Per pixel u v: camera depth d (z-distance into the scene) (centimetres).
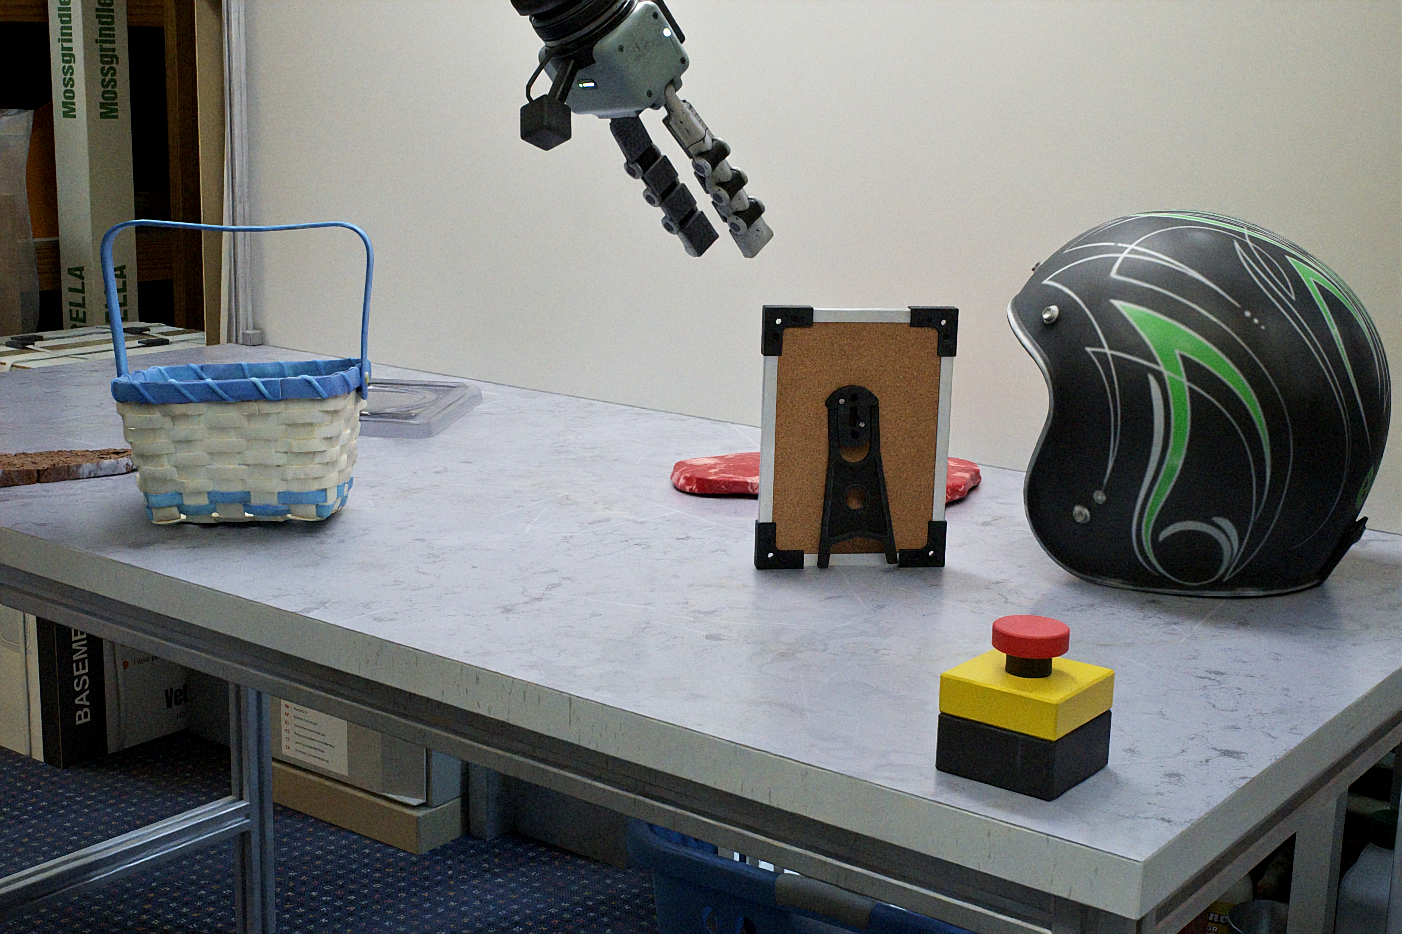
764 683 111.0
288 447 139.5
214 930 254.4
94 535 141.0
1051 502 134.2
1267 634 123.3
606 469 168.3
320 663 121.9
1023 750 94.4
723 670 113.2
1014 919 93.4
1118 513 130.6
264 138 229.2
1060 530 134.5
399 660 117.1
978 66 168.1
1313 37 149.5
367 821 285.7
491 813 285.5
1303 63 150.3
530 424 188.2
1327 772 114.2
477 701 113.3
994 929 94.0
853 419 134.9
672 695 108.5
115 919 256.9
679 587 130.9
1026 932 92.9
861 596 129.8
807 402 134.1
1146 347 127.1
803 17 178.7
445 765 281.8
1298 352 125.5
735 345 189.7
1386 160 147.5
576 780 110.6
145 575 132.4
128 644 136.7
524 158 203.4
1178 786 96.6
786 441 134.5
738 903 215.1
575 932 256.4
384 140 216.3
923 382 135.0
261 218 231.8
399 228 217.0
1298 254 131.2
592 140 197.1
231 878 270.5
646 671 112.7
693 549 141.3
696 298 191.8
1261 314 125.9
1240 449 125.8
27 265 372.4
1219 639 122.0
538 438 181.3
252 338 233.7
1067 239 165.3
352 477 149.8
